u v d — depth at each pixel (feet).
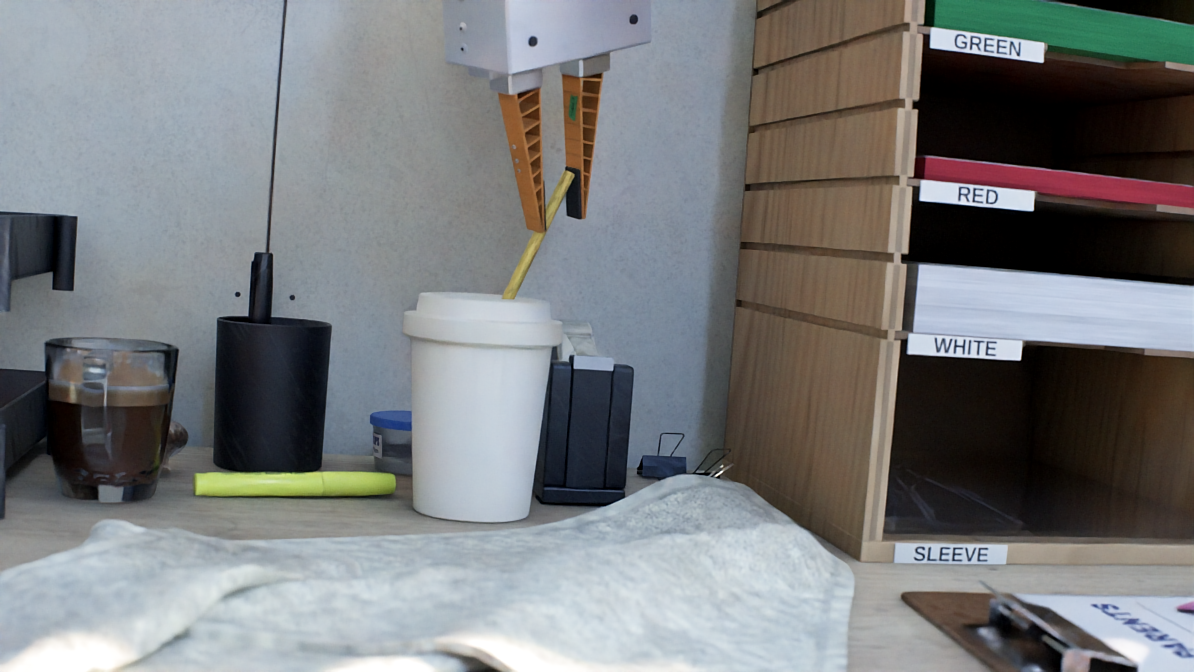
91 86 3.490
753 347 3.523
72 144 3.495
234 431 3.240
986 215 3.781
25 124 3.469
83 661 1.563
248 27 3.543
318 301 3.635
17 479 2.935
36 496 2.786
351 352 3.661
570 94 2.990
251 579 1.945
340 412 3.670
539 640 1.881
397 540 2.619
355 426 3.679
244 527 2.684
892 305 2.734
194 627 1.811
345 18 3.582
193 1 3.513
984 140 3.762
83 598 1.770
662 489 2.894
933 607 2.399
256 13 3.543
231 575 1.892
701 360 3.817
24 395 2.976
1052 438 3.724
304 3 3.561
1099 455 3.484
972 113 3.750
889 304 2.732
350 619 1.920
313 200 3.610
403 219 3.653
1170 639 2.243
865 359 2.806
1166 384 3.207
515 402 2.886
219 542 2.302
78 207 3.511
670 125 3.746
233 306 3.600
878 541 2.773
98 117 3.500
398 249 3.658
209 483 2.925
